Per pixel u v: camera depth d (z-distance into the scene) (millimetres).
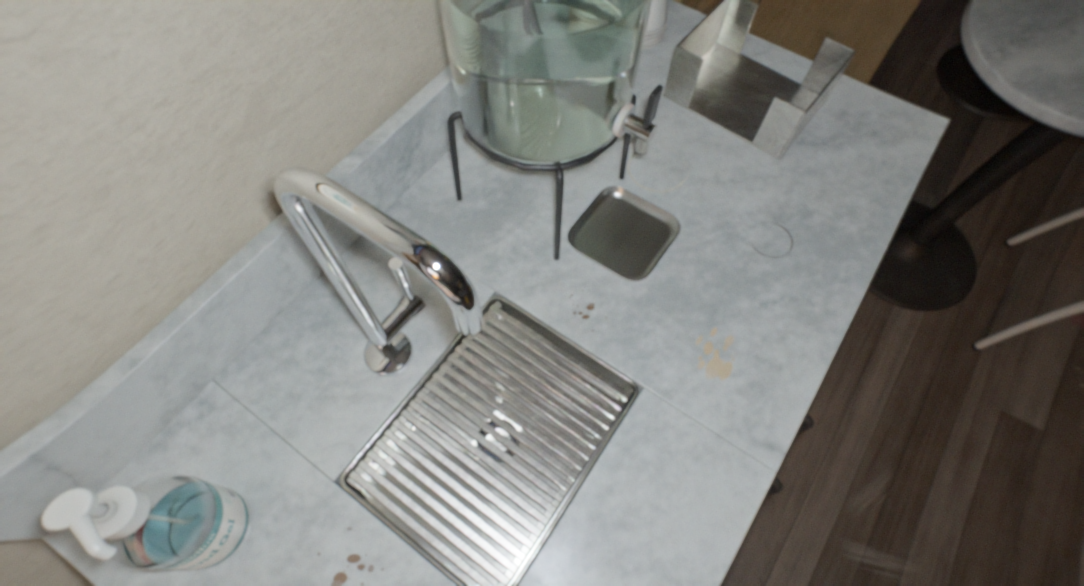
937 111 2040
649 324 638
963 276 1693
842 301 652
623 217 705
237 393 600
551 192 725
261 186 569
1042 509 1421
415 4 614
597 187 728
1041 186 1878
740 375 610
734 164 746
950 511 1409
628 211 709
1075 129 1016
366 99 629
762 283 663
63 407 491
